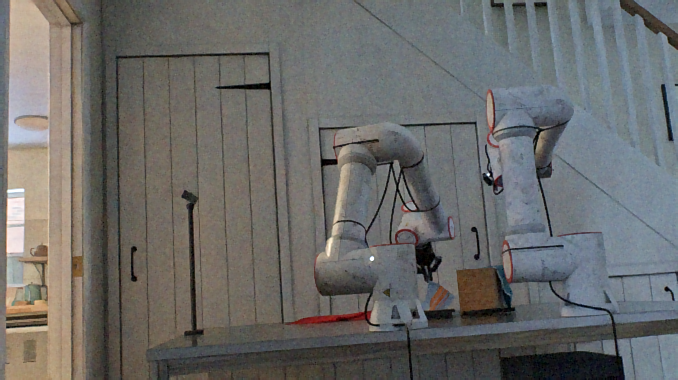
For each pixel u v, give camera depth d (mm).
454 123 3183
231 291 2934
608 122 3270
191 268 2265
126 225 2933
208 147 3031
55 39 2700
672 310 1675
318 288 1716
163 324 2879
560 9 4356
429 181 2002
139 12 3102
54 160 2618
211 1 3149
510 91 1801
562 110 1795
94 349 2677
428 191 2015
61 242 2568
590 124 3244
